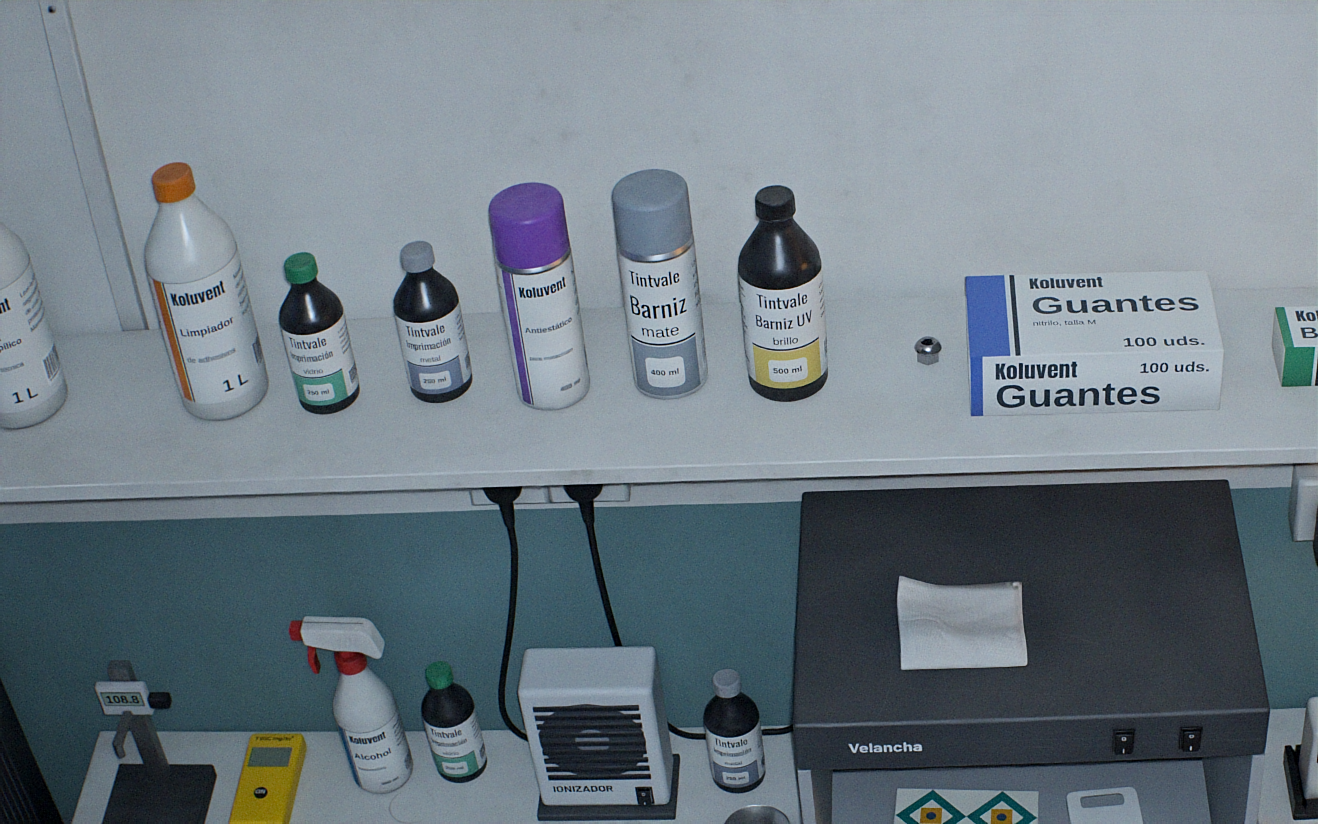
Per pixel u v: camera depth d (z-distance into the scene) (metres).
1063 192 1.973
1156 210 1.989
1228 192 1.978
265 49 1.838
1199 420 1.876
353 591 2.262
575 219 1.973
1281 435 1.859
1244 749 1.947
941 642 1.963
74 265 1.976
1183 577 2.049
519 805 2.311
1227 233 2.007
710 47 1.863
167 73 1.846
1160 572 2.054
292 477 1.833
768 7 1.840
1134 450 1.846
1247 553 2.266
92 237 1.956
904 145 1.935
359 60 1.852
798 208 1.975
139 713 2.213
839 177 1.955
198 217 1.785
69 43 1.801
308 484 1.836
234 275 1.826
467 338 1.983
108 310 2.012
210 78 1.853
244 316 1.855
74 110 1.846
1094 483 2.155
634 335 1.872
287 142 1.902
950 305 2.009
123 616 2.278
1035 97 1.907
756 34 1.856
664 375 1.888
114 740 2.175
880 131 1.925
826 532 2.103
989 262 2.021
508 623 2.214
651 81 1.882
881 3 1.841
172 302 1.804
